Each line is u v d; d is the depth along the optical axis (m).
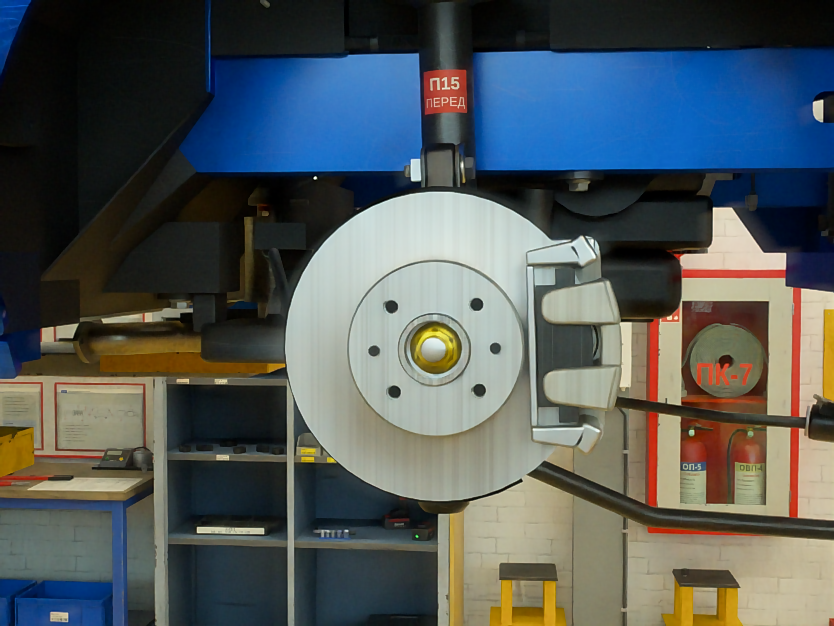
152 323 1.720
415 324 1.000
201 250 1.380
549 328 0.999
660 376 5.447
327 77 1.273
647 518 1.221
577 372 0.986
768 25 1.205
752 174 2.017
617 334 0.982
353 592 5.756
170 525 5.477
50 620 5.362
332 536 5.322
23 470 5.763
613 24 1.222
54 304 1.236
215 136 1.290
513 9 1.263
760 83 1.223
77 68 1.289
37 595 5.575
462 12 1.157
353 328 1.014
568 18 1.227
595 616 5.414
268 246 1.417
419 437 1.032
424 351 0.996
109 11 1.282
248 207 1.886
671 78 1.233
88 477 5.581
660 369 5.445
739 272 5.387
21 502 5.305
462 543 5.624
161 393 5.261
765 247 2.301
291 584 5.287
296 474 5.329
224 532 5.386
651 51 1.234
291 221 1.564
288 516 5.274
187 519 5.726
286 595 5.794
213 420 5.795
